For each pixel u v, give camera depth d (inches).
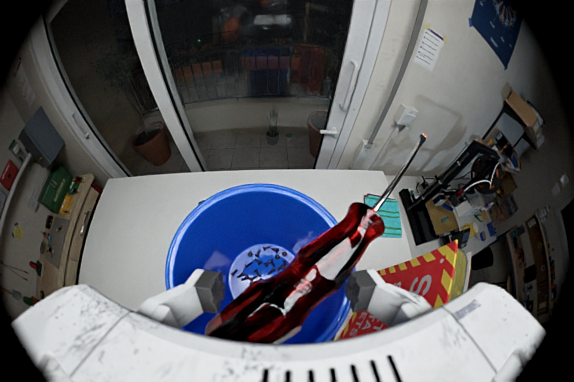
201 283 2.72
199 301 2.64
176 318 2.14
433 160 29.00
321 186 23.58
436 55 11.03
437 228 21.95
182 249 8.84
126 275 15.04
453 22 5.80
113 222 18.78
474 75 10.43
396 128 22.30
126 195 21.57
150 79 14.61
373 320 10.56
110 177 29.46
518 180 23.97
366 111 20.74
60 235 15.18
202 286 2.64
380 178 24.85
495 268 32.71
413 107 18.81
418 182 30.21
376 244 19.11
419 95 16.99
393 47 12.23
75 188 21.96
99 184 31.01
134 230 18.60
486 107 13.86
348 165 31.02
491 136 19.04
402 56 12.89
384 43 12.11
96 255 15.38
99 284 13.17
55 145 13.31
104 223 18.44
